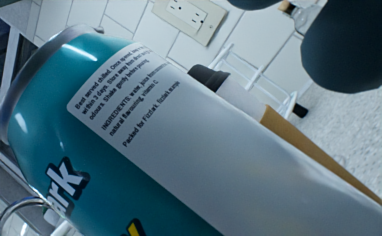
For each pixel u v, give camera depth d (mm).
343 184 83
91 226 85
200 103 86
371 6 86
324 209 74
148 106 83
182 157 78
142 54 95
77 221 88
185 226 74
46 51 94
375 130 239
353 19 90
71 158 83
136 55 93
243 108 144
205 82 149
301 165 82
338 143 284
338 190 80
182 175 76
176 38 641
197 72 155
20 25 871
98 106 83
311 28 102
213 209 74
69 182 84
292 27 528
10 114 95
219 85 146
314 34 100
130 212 78
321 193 77
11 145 99
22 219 1272
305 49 103
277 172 78
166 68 94
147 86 86
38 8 802
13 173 1354
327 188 79
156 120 81
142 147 79
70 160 83
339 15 93
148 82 87
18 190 1335
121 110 82
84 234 91
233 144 80
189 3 594
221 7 571
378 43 88
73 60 90
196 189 75
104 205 81
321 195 76
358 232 72
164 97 85
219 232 73
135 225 78
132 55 92
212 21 586
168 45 656
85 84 85
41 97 88
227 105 92
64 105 84
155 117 81
